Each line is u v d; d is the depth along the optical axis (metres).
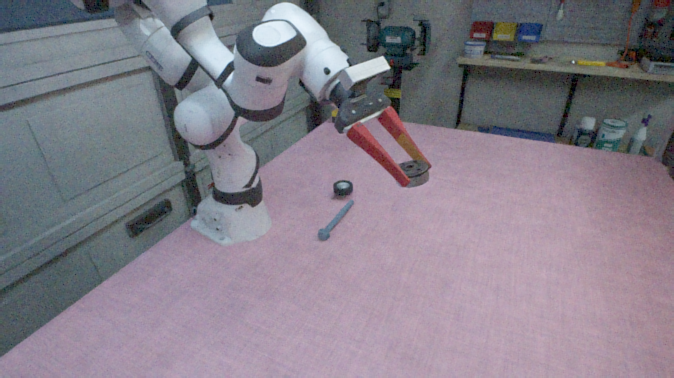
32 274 1.231
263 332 0.697
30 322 1.245
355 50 2.535
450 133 1.532
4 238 1.134
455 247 0.901
